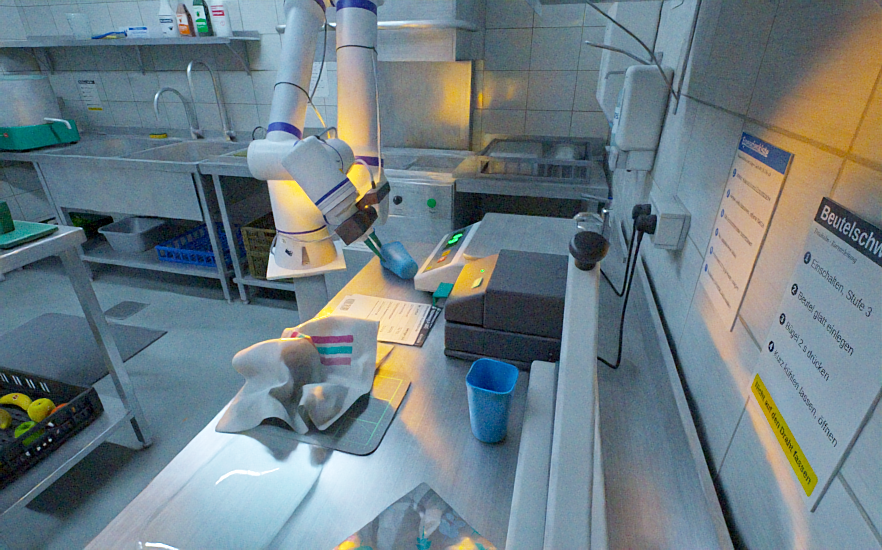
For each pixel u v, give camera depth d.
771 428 0.414
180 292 2.916
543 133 2.515
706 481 0.482
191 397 2.014
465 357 0.763
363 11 1.233
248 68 2.797
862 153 0.339
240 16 2.692
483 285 0.725
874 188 0.322
